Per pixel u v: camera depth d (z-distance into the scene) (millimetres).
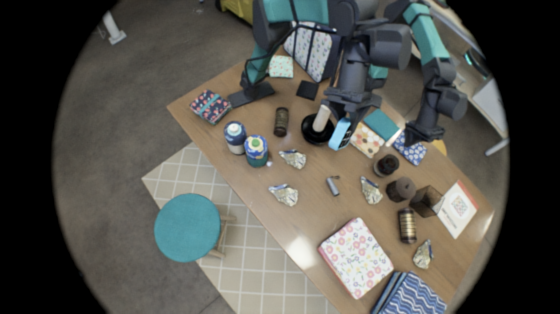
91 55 1944
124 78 1814
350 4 291
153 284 1187
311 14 363
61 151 1477
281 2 393
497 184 1638
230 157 746
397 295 524
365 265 579
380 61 327
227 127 648
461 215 709
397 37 287
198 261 1264
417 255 641
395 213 704
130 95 1737
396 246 660
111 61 1902
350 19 303
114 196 1381
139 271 1208
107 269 1185
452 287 608
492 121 1567
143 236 1296
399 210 687
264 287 1233
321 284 603
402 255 649
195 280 1222
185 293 1186
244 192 699
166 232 880
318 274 614
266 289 1229
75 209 1311
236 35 2124
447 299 591
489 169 1694
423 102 543
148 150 1541
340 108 439
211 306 1170
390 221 692
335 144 461
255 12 440
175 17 2223
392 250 654
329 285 603
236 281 1235
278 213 679
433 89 511
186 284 1208
